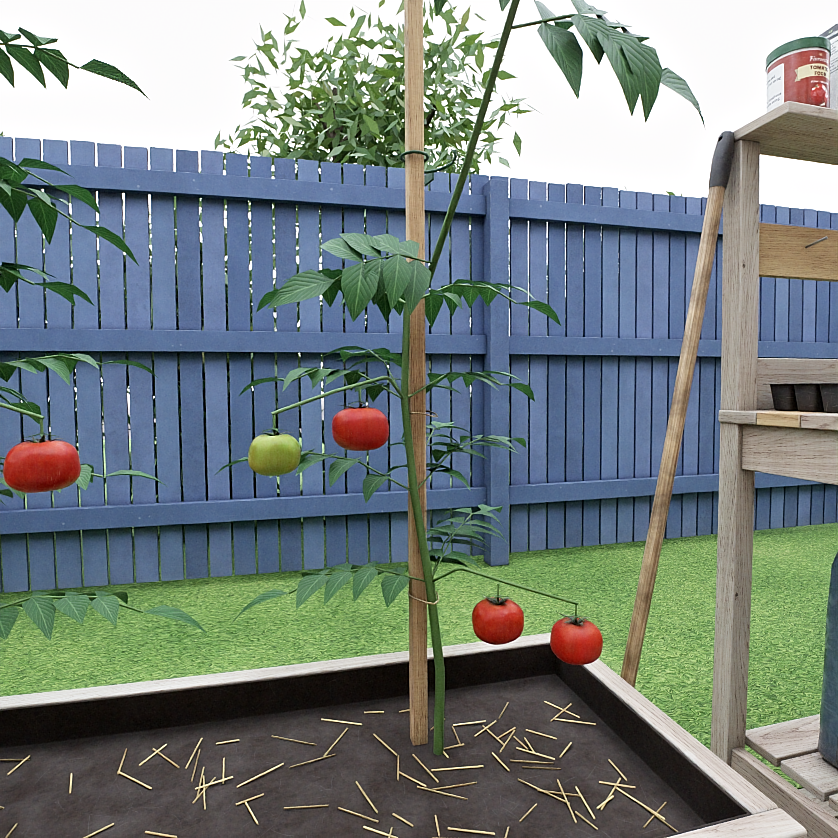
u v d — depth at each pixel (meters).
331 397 2.725
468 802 0.677
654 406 3.175
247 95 4.180
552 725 0.834
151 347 2.471
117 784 0.707
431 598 0.764
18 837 0.616
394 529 2.833
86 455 2.469
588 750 0.774
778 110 0.930
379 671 0.909
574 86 0.430
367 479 0.742
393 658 0.930
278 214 2.624
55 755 0.763
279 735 0.814
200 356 2.569
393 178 2.749
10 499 2.402
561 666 0.967
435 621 0.765
